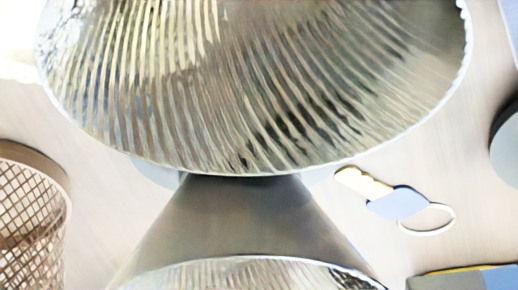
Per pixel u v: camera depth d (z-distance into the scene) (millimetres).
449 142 588
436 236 654
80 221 633
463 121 575
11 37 498
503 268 180
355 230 647
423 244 660
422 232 648
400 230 648
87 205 621
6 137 574
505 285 176
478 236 655
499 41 531
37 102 555
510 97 562
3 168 588
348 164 600
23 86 545
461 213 637
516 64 494
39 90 548
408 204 625
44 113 561
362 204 628
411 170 605
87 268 669
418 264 676
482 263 678
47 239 625
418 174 608
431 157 597
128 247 654
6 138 575
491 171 608
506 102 565
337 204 627
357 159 597
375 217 638
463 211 636
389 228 646
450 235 654
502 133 562
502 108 568
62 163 592
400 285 694
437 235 653
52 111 560
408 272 683
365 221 640
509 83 554
